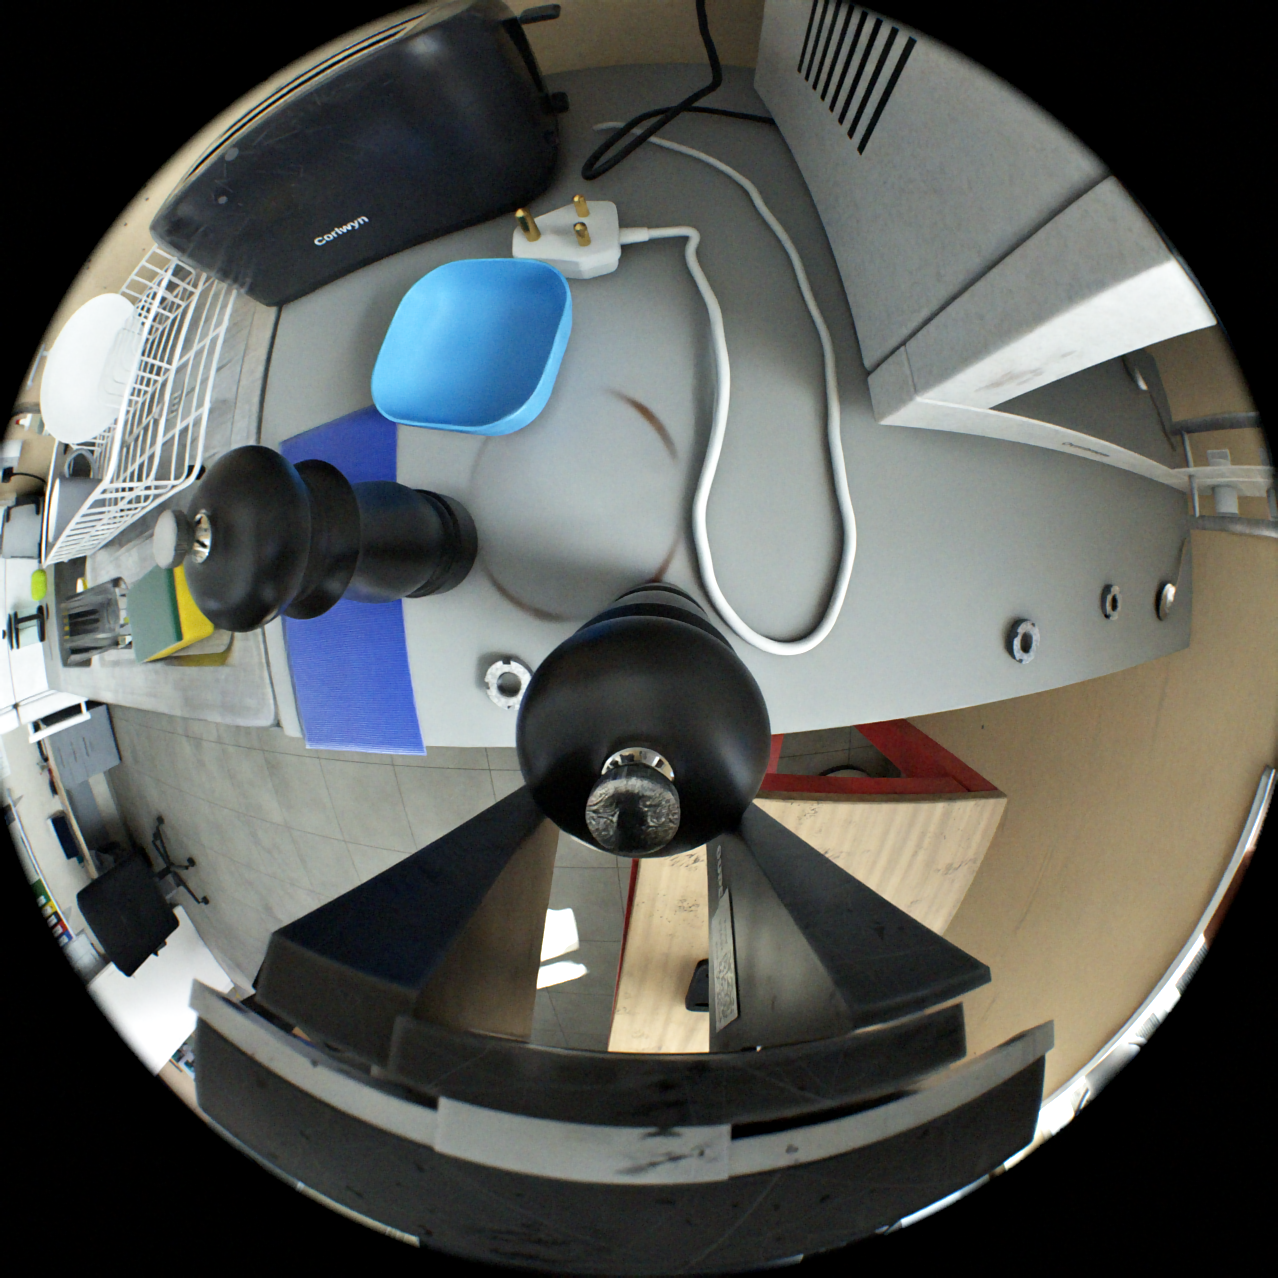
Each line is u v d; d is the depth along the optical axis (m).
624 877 1.258
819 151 0.147
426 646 0.256
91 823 1.149
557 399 0.233
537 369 0.225
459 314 0.219
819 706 0.247
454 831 0.074
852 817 0.296
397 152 0.118
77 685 0.326
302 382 0.239
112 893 0.713
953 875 0.300
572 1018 1.384
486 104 0.106
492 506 0.243
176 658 0.285
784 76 0.116
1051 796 0.490
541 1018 1.397
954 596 0.233
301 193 0.114
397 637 0.255
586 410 0.233
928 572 0.233
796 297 0.215
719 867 0.099
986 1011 0.461
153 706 0.291
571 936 1.308
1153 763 0.267
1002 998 0.434
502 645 0.253
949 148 0.059
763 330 0.220
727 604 0.238
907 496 0.228
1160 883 0.179
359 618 0.255
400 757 1.254
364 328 0.232
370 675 0.259
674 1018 0.336
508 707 0.251
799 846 0.078
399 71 0.053
